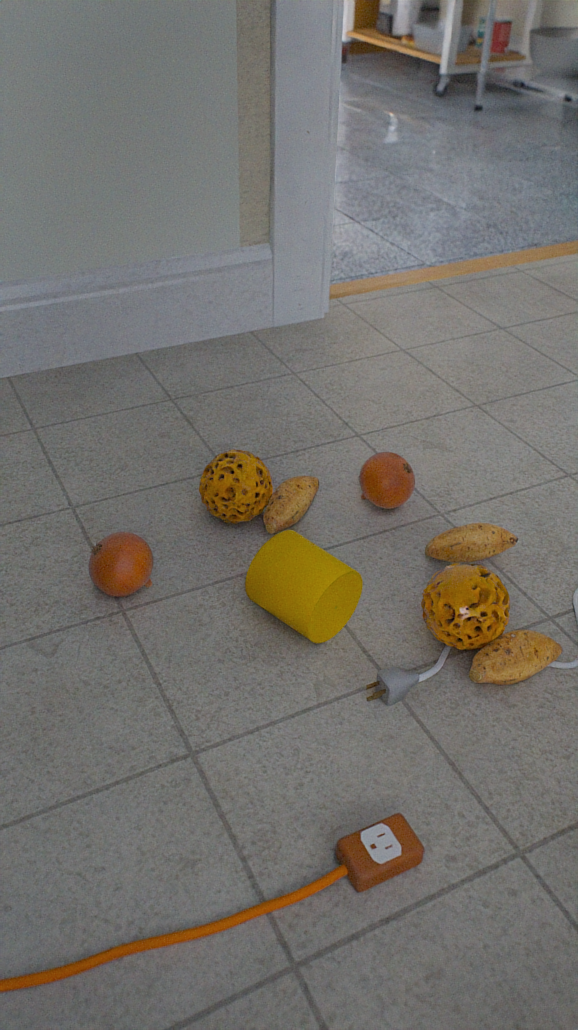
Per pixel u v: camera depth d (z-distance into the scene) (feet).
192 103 4.595
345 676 3.123
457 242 6.851
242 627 3.314
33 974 2.244
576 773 2.810
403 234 6.978
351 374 5.013
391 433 4.492
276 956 2.318
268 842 2.585
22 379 4.873
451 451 4.364
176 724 2.932
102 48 4.261
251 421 4.559
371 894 2.462
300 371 5.030
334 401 4.752
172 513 3.891
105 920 2.387
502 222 7.264
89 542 3.711
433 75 12.405
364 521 3.875
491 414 4.673
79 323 4.917
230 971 2.285
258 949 2.332
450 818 2.665
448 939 2.366
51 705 2.987
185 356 5.151
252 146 4.870
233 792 2.721
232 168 4.887
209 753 2.839
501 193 7.921
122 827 2.615
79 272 4.799
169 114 4.572
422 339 5.411
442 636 3.141
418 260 6.516
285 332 5.451
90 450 4.297
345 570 3.144
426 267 6.404
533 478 4.183
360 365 5.107
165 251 4.976
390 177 8.268
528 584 3.553
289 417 4.602
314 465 4.233
